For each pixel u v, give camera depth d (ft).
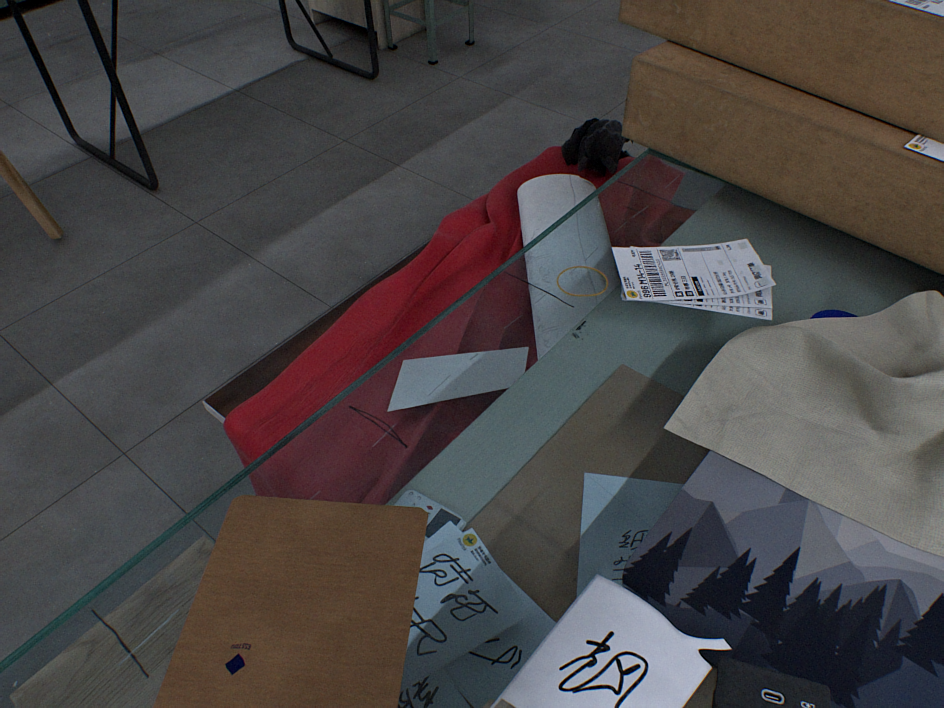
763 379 1.865
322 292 6.252
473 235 3.593
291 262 6.552
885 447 1.699
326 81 9.068
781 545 1.542
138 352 5.796
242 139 8.115
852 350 1.925
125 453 5.097
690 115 2.479
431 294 3.404
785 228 2.654
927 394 1.578
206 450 5.097
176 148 8.014
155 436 5.196
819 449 1.708
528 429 2.036
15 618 4.271
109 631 3.191
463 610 1.469
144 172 7.682
